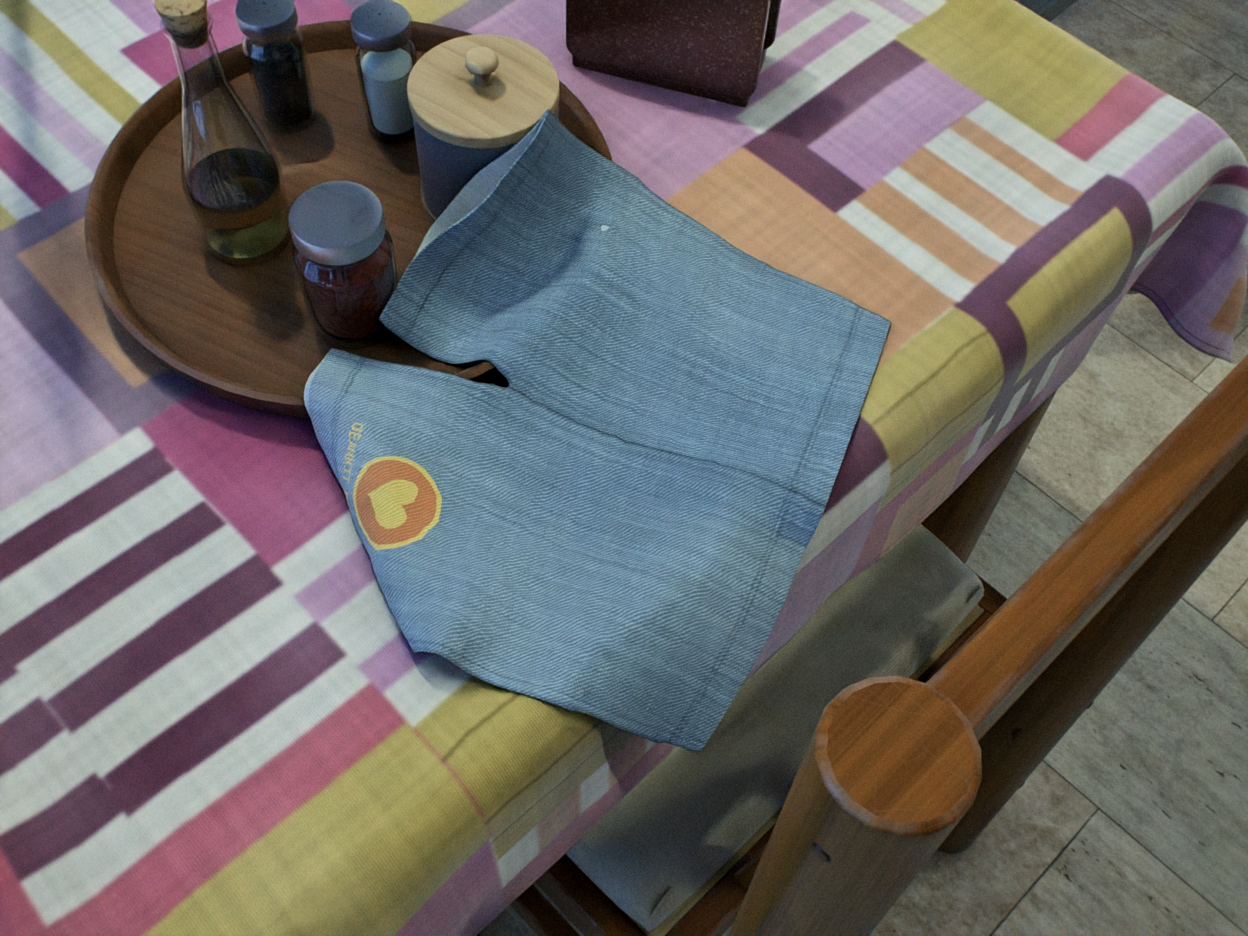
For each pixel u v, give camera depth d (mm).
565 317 853
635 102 1008
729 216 948
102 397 848
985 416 947
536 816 783
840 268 924
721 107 1008
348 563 788
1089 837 1492
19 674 745
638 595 770
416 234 913
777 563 802
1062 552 522
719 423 846
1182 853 1486
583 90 1013
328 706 740
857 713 466
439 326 857
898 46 1051
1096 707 1577
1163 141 986
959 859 1475
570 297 860
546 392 838
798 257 928
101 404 845
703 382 863
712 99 1011
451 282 859
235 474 820
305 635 763
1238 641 1630
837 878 498
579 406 842
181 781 714
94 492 810
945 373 873
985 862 1474
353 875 686
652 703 764
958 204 960
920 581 1096
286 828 702
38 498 806
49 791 709
